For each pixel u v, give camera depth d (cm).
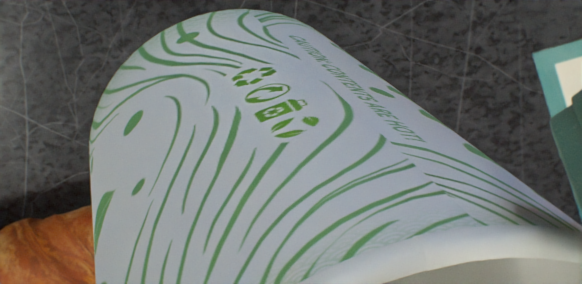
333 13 32.9
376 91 18.8
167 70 20.9
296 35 21.6
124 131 20.4
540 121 33.7
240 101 18.4
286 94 18.2
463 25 32.8
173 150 18.1
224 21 22.2
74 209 35.8
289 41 21.0
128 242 17.3
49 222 34.4
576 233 13.4
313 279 12.8
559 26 32.6
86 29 33.6
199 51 21.0
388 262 12.7
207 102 18.8
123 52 33.8
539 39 32.8
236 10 22.9
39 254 33.6
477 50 33.1
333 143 16.3
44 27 33.7
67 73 34.1
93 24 33.5
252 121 17.6
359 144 16.1
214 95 19.0
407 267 12.8
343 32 33.1
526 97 33.5
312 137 16.5
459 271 21.5
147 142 19.1
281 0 32.9
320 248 13.7
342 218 14.2
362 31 33.1
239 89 18.8
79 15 33.5
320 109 17.5
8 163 35.3
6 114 34.7
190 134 18.2
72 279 33.3
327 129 16.7
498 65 33.2
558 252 13.2
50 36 33.7
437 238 12.9
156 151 18.5
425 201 14.3
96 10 33.4
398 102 18.6
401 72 33.5
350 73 19.6
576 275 17.9
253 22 22.1
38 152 35.1
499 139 34.0
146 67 21.7
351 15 32.9
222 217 15.5
